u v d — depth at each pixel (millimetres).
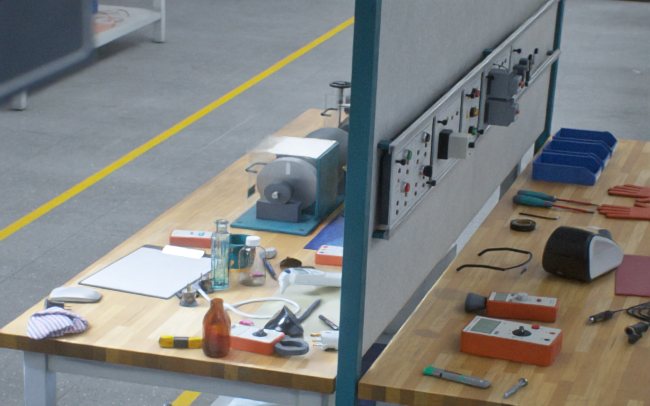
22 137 7731
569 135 5117
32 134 7784
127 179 7153
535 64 4860
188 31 10053
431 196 3833
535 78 4682
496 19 4201
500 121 4085
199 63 9262
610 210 4489
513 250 4083
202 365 3468
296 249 4134
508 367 3471
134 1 10877
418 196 3557
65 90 8594
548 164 4729
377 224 3393
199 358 3470
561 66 9431
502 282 3952
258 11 10691
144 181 7133
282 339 3519
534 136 5063
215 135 7861
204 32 10039
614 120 8323
